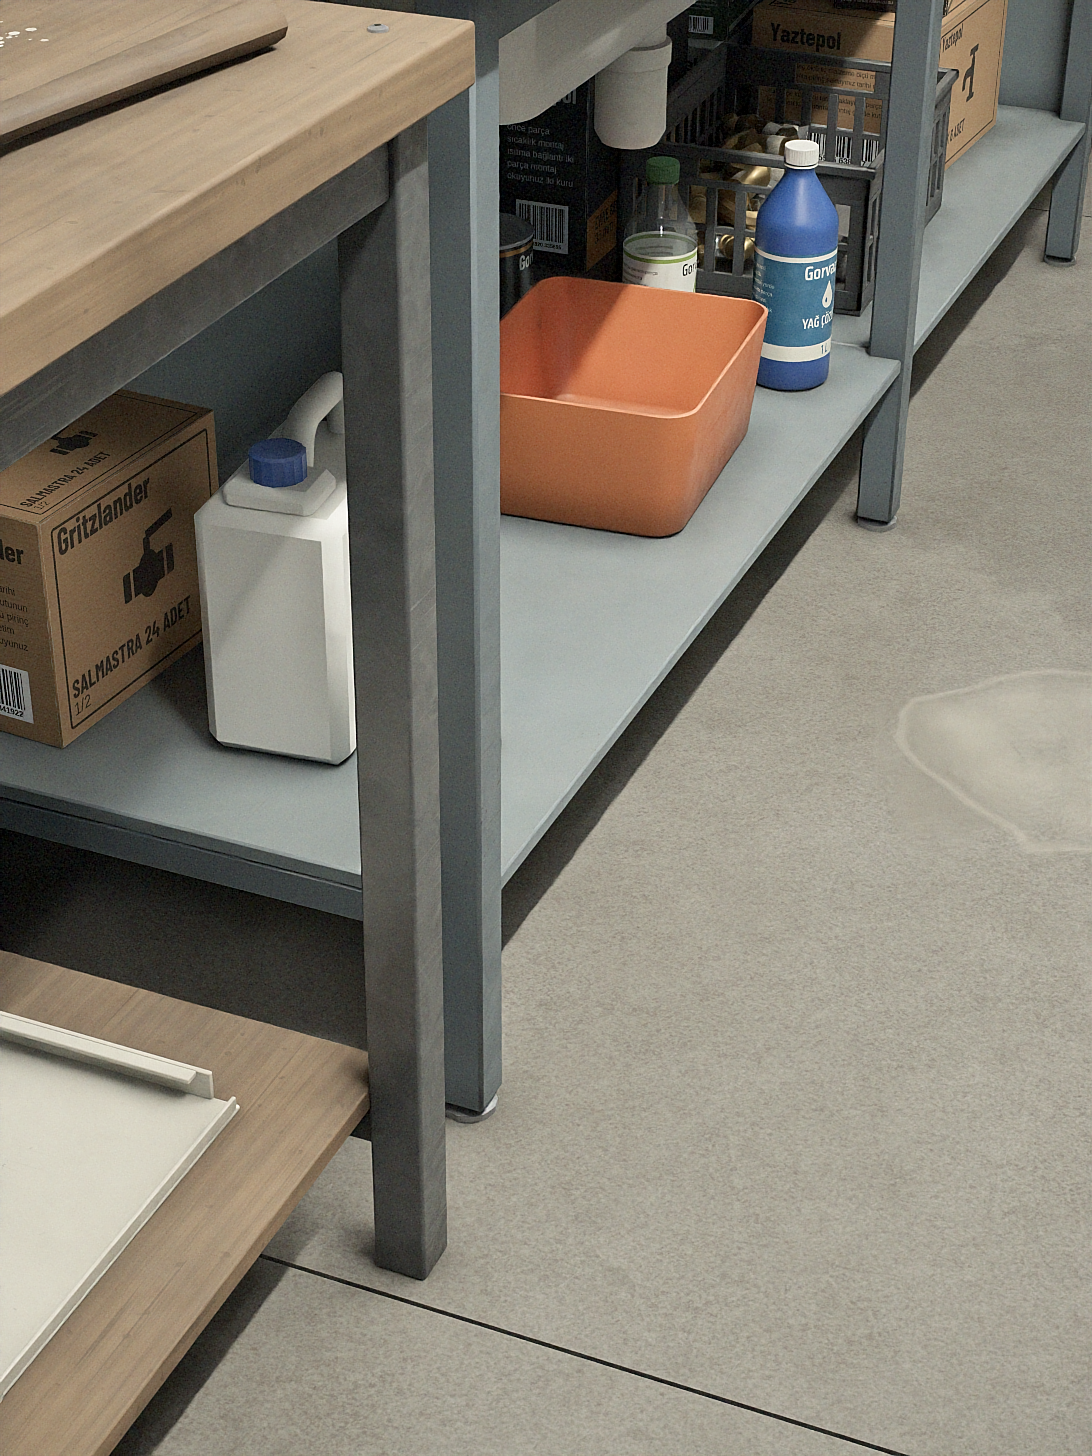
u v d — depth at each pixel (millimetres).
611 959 2123
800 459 2487
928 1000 2078
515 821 1929
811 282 2565
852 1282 1795
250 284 1255
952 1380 1715
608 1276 1799
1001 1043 2030
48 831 1977
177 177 1154
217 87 1271
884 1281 1796
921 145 2580
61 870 2231
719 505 2399
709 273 2846
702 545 2327
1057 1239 1835
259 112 1237
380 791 1590
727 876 2229
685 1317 1765
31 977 1831
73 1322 1534
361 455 1473
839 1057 2013
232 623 1943
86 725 2036
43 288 1039
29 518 1918
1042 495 2891
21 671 1994
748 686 2515
